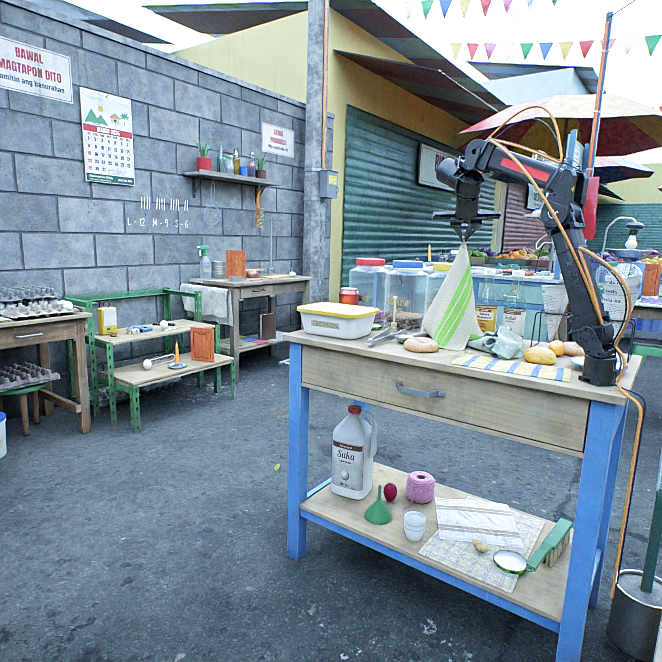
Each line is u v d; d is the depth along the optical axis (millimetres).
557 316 1316
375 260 1602
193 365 2820
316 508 1507
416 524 1338
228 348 3381
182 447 2360
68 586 1427
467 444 2485
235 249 3801
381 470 1762
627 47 5172
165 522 1752
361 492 1556
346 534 1436
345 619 1333
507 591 1170
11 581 1441
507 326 1405
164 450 2323
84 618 1312
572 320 1031
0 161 2446
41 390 2640
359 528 1410
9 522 1726
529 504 1938
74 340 2379
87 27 2685
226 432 2551
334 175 4130
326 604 1385
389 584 1472
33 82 2515
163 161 3187
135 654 1205
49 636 1251
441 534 1384
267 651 1224
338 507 1516
